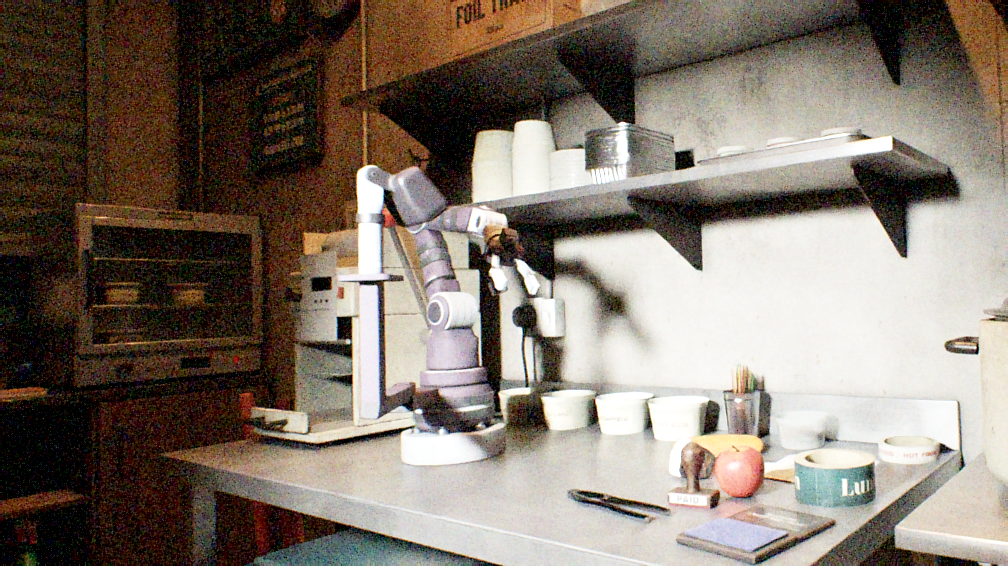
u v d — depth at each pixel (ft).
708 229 4.617
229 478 3.815
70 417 6.774
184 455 4.263
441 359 3.904
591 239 5.181
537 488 3.210
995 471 2.487
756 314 4.410
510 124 5.680
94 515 6.426
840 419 4.044
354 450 4.242
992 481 2.825
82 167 8.127
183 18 9.122
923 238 3.845
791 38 4.304
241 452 4.298
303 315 4.820
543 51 4.381
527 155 4.550
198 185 8.813
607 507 2.789
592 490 3.143
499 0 4.495
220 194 8.478
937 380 3.792
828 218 4.153
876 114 4.001
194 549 4.287
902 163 3.336
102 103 8.276
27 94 7.814
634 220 4.961
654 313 4.852
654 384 4.843
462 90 5.108
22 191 7.688
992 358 2.481
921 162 3.366
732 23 4.038
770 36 4.258
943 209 3.788
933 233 3.815
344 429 4.438
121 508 6.540
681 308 4.727
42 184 7.840
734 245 4.506
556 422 4.714
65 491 6.674
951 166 3.768
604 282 5.106
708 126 4.629
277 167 7.706
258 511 5.737
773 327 4.343
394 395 3.136
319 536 7.160
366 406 2.888
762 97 4.409
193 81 8.933
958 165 3.748
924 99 3.853
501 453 4.010
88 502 6.447
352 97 5.317
